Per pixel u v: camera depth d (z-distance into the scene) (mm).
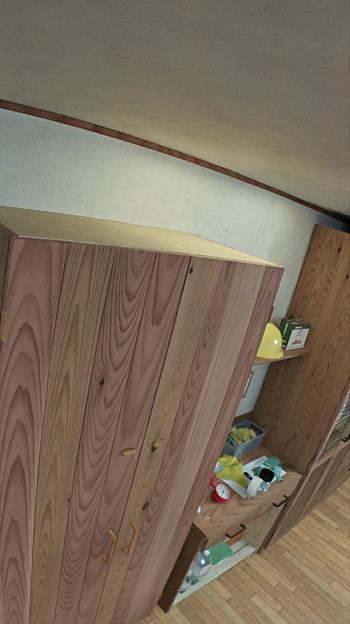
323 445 2146
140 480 1168
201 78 481
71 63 521
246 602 2034
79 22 359
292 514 2467
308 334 2214
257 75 415
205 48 372
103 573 1277
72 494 989
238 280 1090
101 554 1210
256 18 277
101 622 1468
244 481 2047
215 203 1602
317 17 247
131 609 1605
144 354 959
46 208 1149
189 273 952
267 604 2035
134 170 1295
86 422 920
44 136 1053
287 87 425
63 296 750
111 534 1162
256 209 1788
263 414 2462
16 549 930
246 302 1157
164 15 311
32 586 1041
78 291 769
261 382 2482
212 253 1072
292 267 2192
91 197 1233
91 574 1228
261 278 1161
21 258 664
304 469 2213
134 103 731
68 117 1063
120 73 536
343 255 2032
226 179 1589
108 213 1298
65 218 1068
